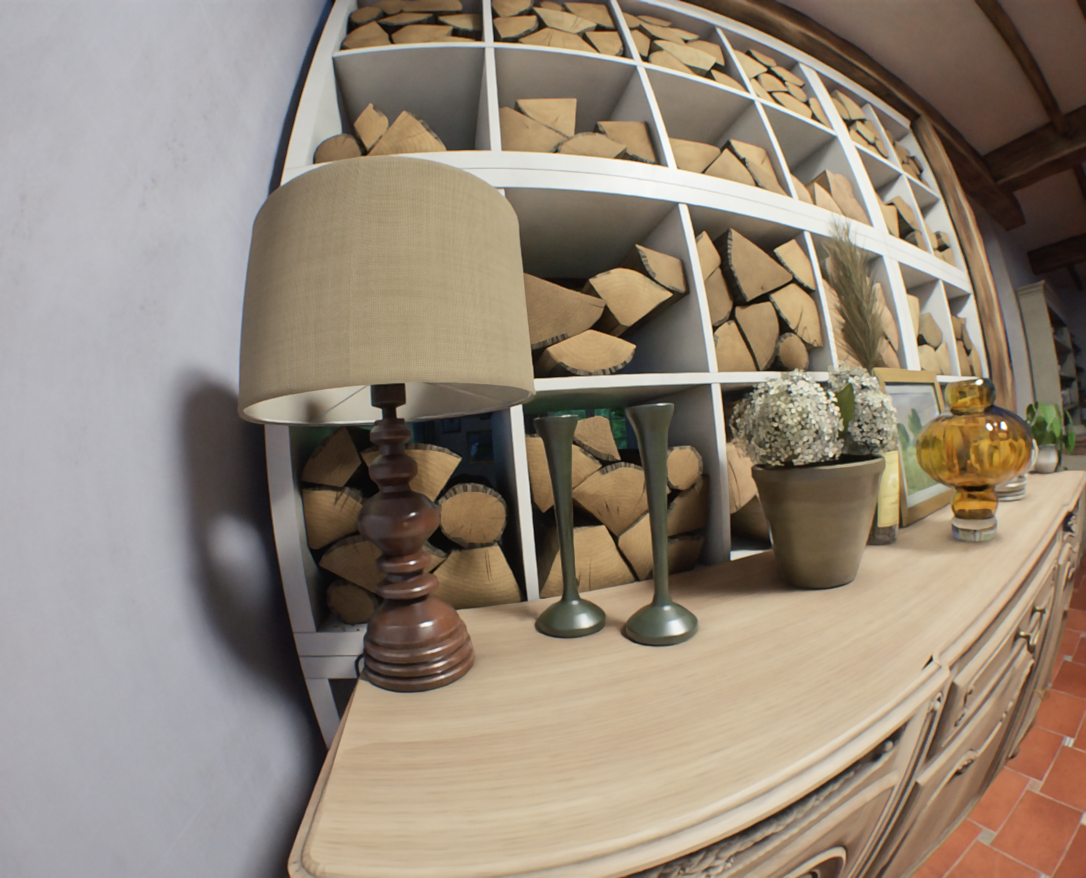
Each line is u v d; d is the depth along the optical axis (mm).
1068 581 431
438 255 288
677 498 688
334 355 259
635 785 205
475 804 198
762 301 759
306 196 263
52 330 170
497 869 145
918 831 255
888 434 426
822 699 242
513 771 232
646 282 688
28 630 117
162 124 249
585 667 379
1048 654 402
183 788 216
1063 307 1490
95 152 166
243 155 458
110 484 248
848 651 295
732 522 882
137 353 292
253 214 534
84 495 211
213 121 349
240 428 530
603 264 972
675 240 720
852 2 603
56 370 179
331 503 577
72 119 119
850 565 435
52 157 117
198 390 416
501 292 335
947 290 975
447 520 608
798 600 439
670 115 867
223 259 459
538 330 639
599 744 255
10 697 75
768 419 479
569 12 696
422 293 280
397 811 187
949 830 301
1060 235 1297
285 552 535
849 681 251
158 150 259
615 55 704
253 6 316
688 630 404
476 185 318
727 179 727
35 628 124
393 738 269
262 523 574
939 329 886
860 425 451
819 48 766
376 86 690
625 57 728
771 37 773
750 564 615
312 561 580
